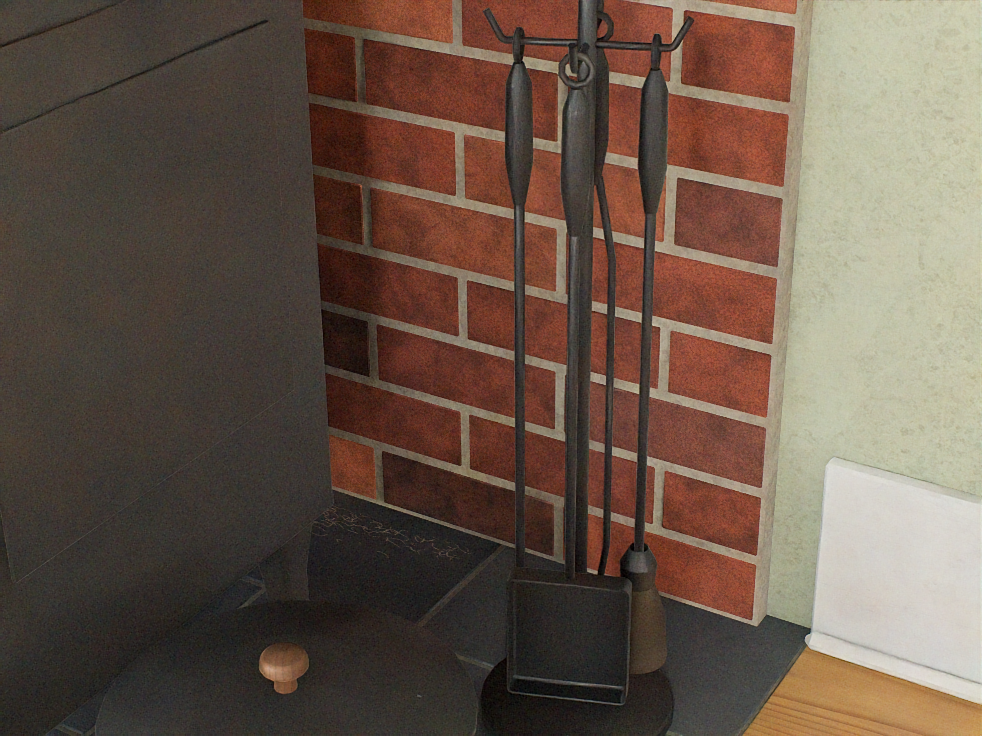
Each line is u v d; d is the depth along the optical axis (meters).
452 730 1.150
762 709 1.554
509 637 1.463
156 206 1.244
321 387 1.491
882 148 1.422
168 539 1.355
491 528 1.784
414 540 1.795
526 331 1.657
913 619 1.570
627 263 1.566
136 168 1.216
